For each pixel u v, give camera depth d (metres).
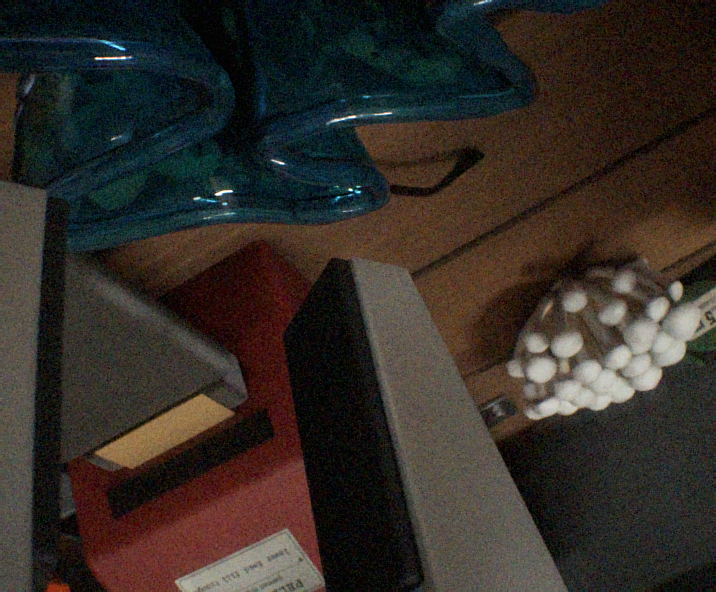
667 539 0.708
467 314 0.574
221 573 0.405
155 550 0.408
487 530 0.070
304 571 0.402
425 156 0.438
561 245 0.544
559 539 0.746
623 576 0.711
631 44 0.418
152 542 0.406
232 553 0.406
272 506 0.397
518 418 0.737
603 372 0.531
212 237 0.436
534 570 0.069
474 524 0.070
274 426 0.401
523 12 0.381
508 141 0.449
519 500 0.074
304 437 0.083
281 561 0.401
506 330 0.608
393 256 0.497
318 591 0.410
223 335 0.433
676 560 0.699
